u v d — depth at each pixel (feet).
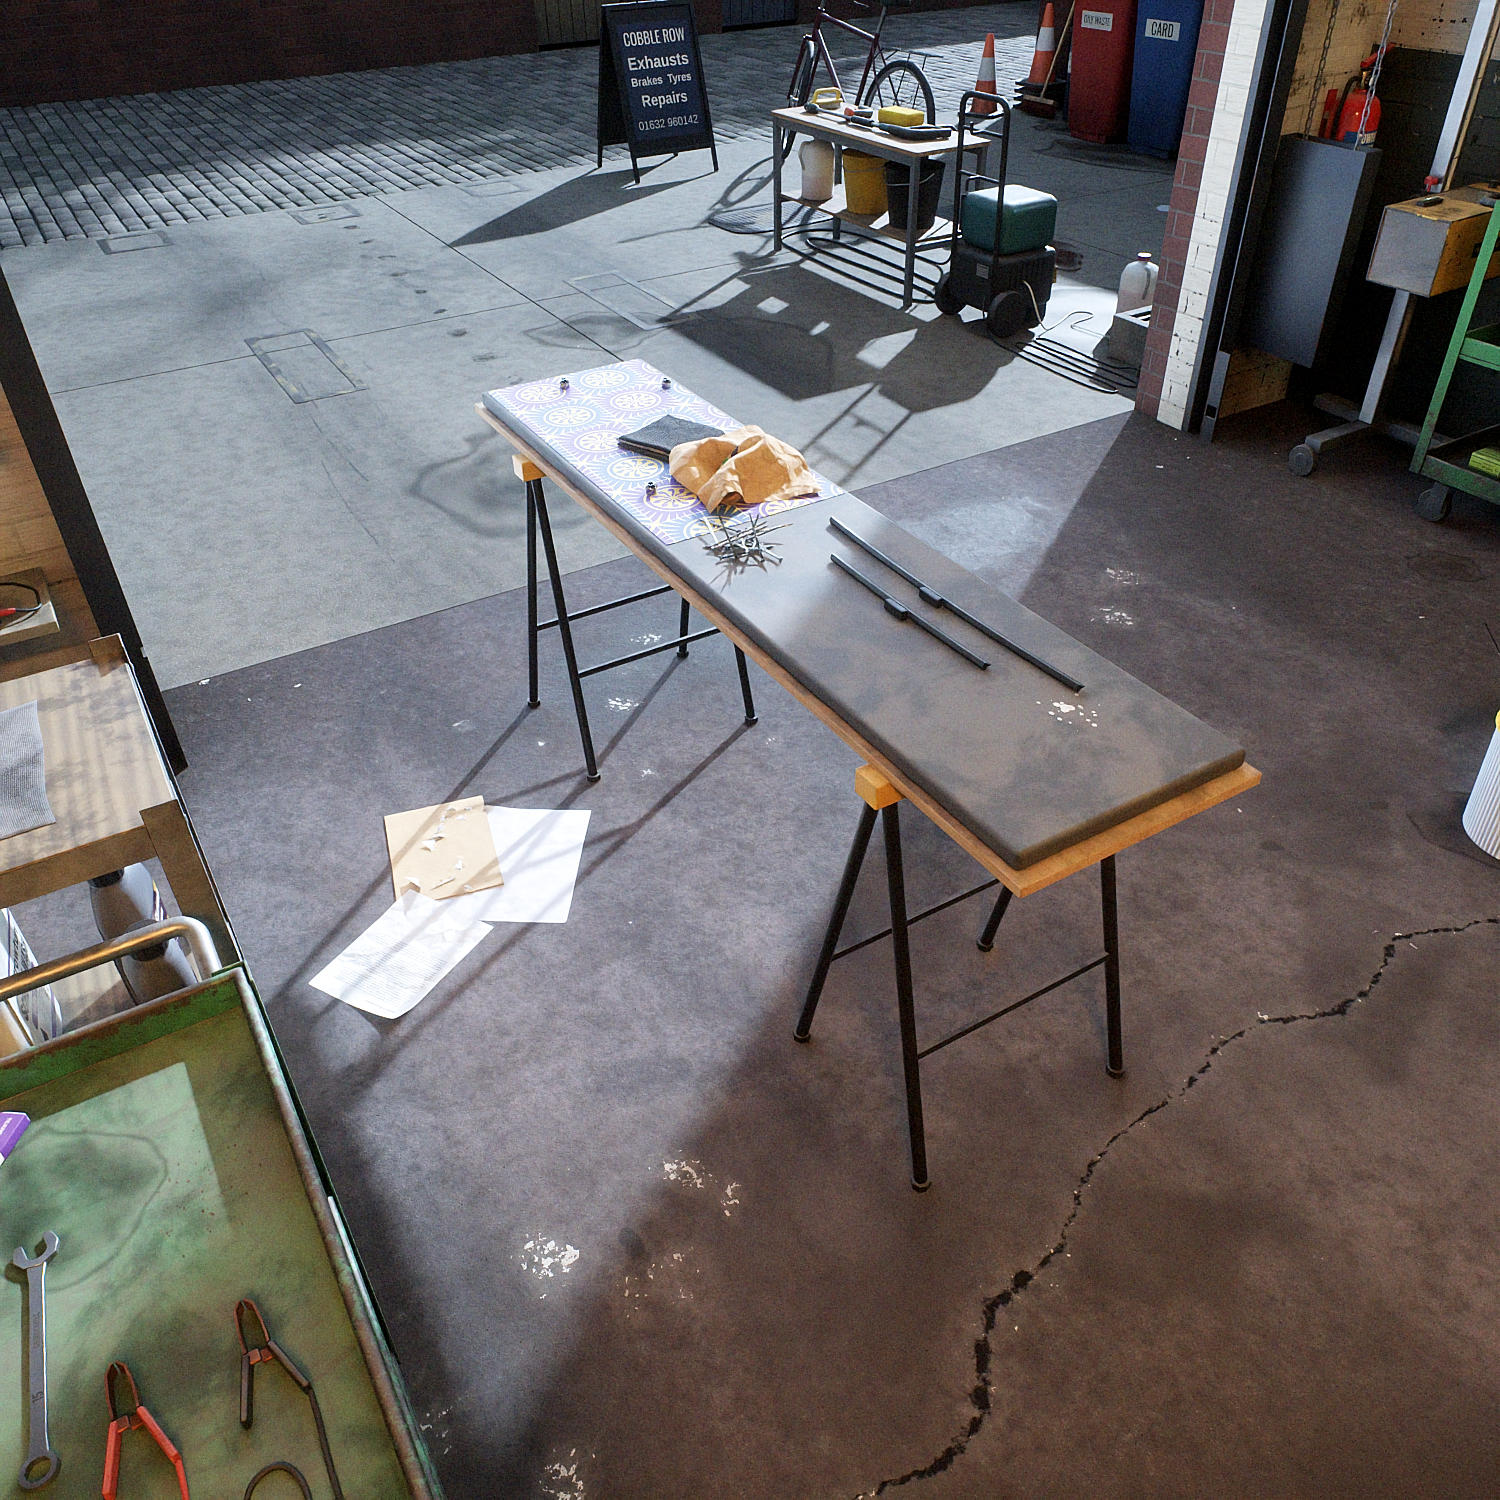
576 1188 6.294
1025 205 15.683
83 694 4.485
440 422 14.454
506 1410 5.419
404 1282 5.906
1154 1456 5.213
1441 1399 5.375
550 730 9.487
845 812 8.632
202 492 13.049
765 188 23.323
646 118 23.588
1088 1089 6.718
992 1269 5.898
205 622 10.894
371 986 7.420
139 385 15.631
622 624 10.722
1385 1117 6.536
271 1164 3.382
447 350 16.444
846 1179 6.304
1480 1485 5.097
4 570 8.267
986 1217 6.117
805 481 7.216
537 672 9.506
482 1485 5.176
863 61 35.323
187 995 3.716
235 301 18.359
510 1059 6.962
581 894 8.024
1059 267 18.882
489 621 10.808
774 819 8.587
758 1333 5.672
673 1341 5.650
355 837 8.525
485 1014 7.230
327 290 18.705
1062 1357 5.555
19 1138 3.460
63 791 4.031
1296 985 7.280
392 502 12.761
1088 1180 6.271
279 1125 3.483
